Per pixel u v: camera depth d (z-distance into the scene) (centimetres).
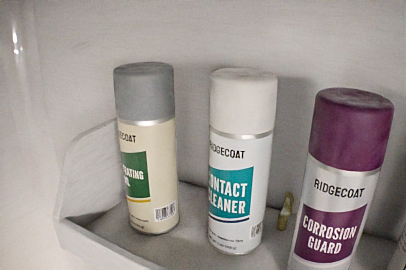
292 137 39.1
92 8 47.4
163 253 35.9
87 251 34.3
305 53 34.6
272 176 42.5
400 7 27.8
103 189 41.5
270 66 37.2
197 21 39.7
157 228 38.4
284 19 34.3
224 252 35.7
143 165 34.6
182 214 42.7
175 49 42.8
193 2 38.9
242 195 32.1
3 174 61.9
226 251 35.6
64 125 61.9
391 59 30.1
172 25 41.6
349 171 23.4
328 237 26.1
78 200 37.9
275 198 43.6
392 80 30.8
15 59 58.6
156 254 35.7
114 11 45.5
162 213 37.8
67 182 35.8
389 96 31.6
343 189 24.0
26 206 68.5
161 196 36.8
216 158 31.8
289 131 39.0
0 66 56.6
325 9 31.7
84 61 52.4
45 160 69.0
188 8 39.6
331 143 23.3
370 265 32.9
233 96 28.2
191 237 38.5
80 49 51.9
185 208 44.0
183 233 39.2
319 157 24.6
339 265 27.4
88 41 50.3
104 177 41.3
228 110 28.9
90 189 39.4
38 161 68.6
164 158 35.2
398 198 34.7
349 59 32.4
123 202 45.0
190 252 36.1
